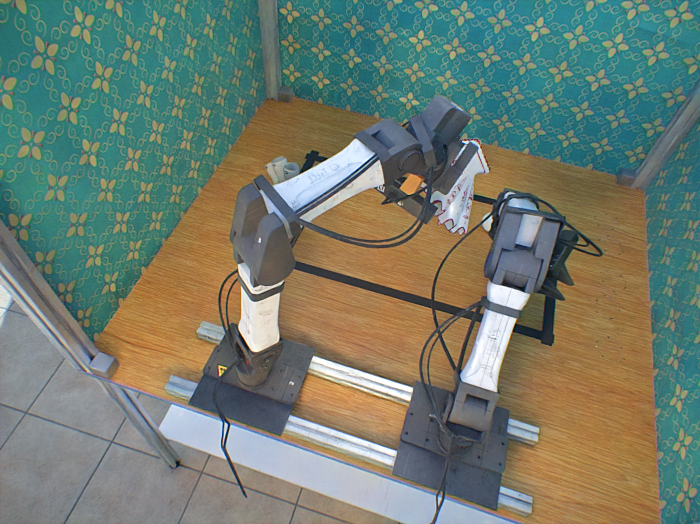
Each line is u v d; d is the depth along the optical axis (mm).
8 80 720
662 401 1060
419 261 1283
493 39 1318
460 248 1315
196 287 1201
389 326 1166
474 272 1272
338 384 1076
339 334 1147
